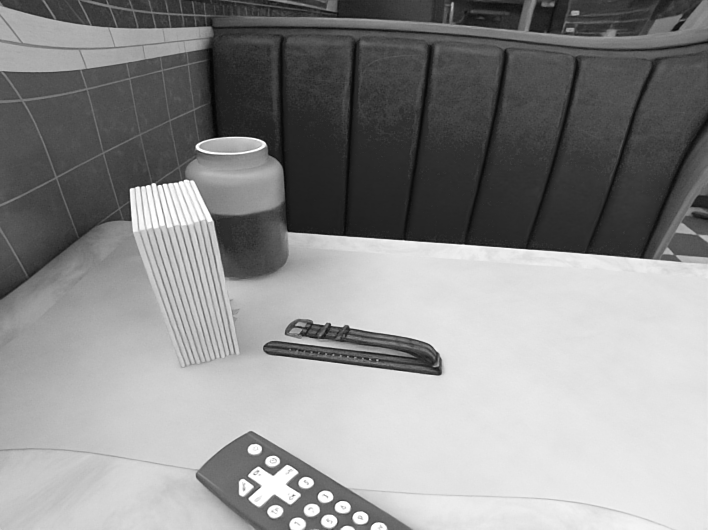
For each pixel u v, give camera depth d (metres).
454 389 0.350
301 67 0.843
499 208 0.977
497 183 0.944
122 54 0.581
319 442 0.301
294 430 0.309
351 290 0.469
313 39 0.813
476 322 0.428
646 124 0.833
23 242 0.456
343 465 0.285
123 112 0.614
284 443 0.299
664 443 0.303
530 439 0.306
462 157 0.918
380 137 0.910
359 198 0.994
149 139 0.703
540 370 0.372
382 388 0.348
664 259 1.974
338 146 0.929
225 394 0.336
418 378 0.359
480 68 0.812
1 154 0.416
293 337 0.398
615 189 0.927
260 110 0.900
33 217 0.467
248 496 0.241
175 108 0.773
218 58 0.843
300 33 0.855
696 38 0.789
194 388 0.340
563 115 0.850
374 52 0.814
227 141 0.442
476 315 0.439
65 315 0.410
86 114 0.531
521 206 0.969
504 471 0.282
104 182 0.599
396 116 0.882
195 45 0.799
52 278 0.467
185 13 0.735
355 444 0.301
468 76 0.824
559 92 0.820
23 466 0.273
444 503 0.261
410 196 1.018
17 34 0.436
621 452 0.294
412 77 0.836
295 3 1.482
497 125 0.877
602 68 0.783
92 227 0.585
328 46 0.815
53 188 0.494
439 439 0.306
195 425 0.308
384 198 0.988
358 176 0.964
